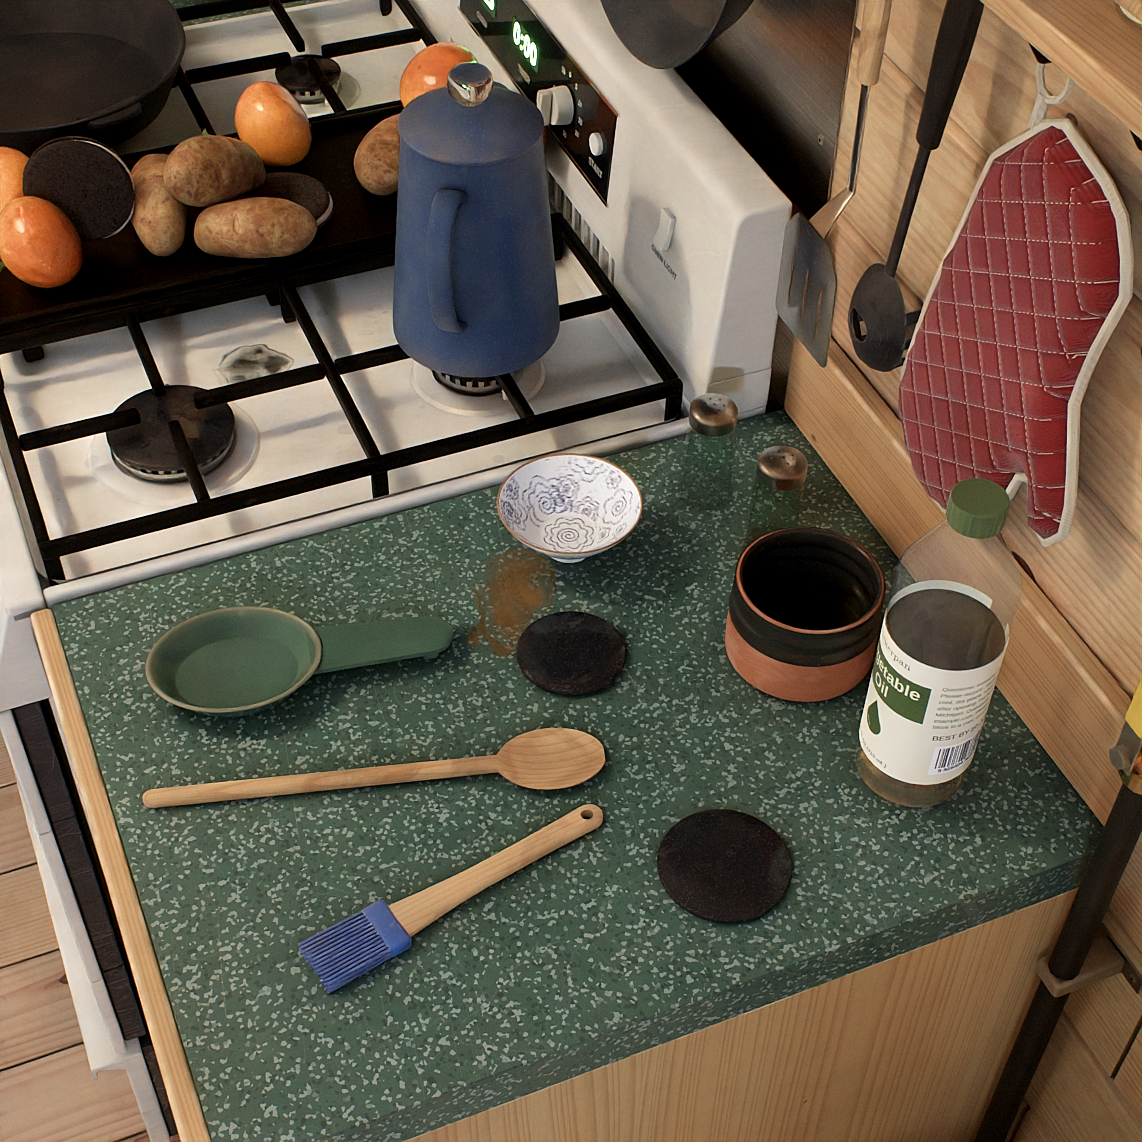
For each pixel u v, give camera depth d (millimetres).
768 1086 1163
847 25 1175
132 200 1445
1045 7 819
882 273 1148
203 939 1052
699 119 1331
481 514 1309
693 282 1335
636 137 1371
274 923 1060
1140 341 979
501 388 1423
